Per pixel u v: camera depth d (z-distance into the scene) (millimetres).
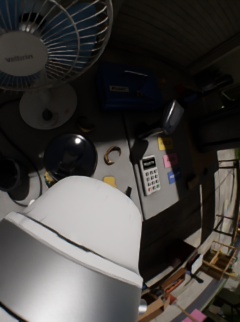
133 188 424
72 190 58
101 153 385
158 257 1320
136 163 440
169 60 1977
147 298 650
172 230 1469
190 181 537
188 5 627
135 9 807
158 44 1538
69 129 346
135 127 455
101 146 388
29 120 276
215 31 977
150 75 405
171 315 1428
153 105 416
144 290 735
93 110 387
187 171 577
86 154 168
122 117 449
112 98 318
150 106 422
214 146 487
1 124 243
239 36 828
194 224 1740
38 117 282
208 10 604
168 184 504
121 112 448
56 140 151
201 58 1808
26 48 72
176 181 530
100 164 380
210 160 726
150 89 391
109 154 397
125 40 1409
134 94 355
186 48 1589
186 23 976
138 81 371
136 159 441
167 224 1430
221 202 2410
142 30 1208
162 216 1398
